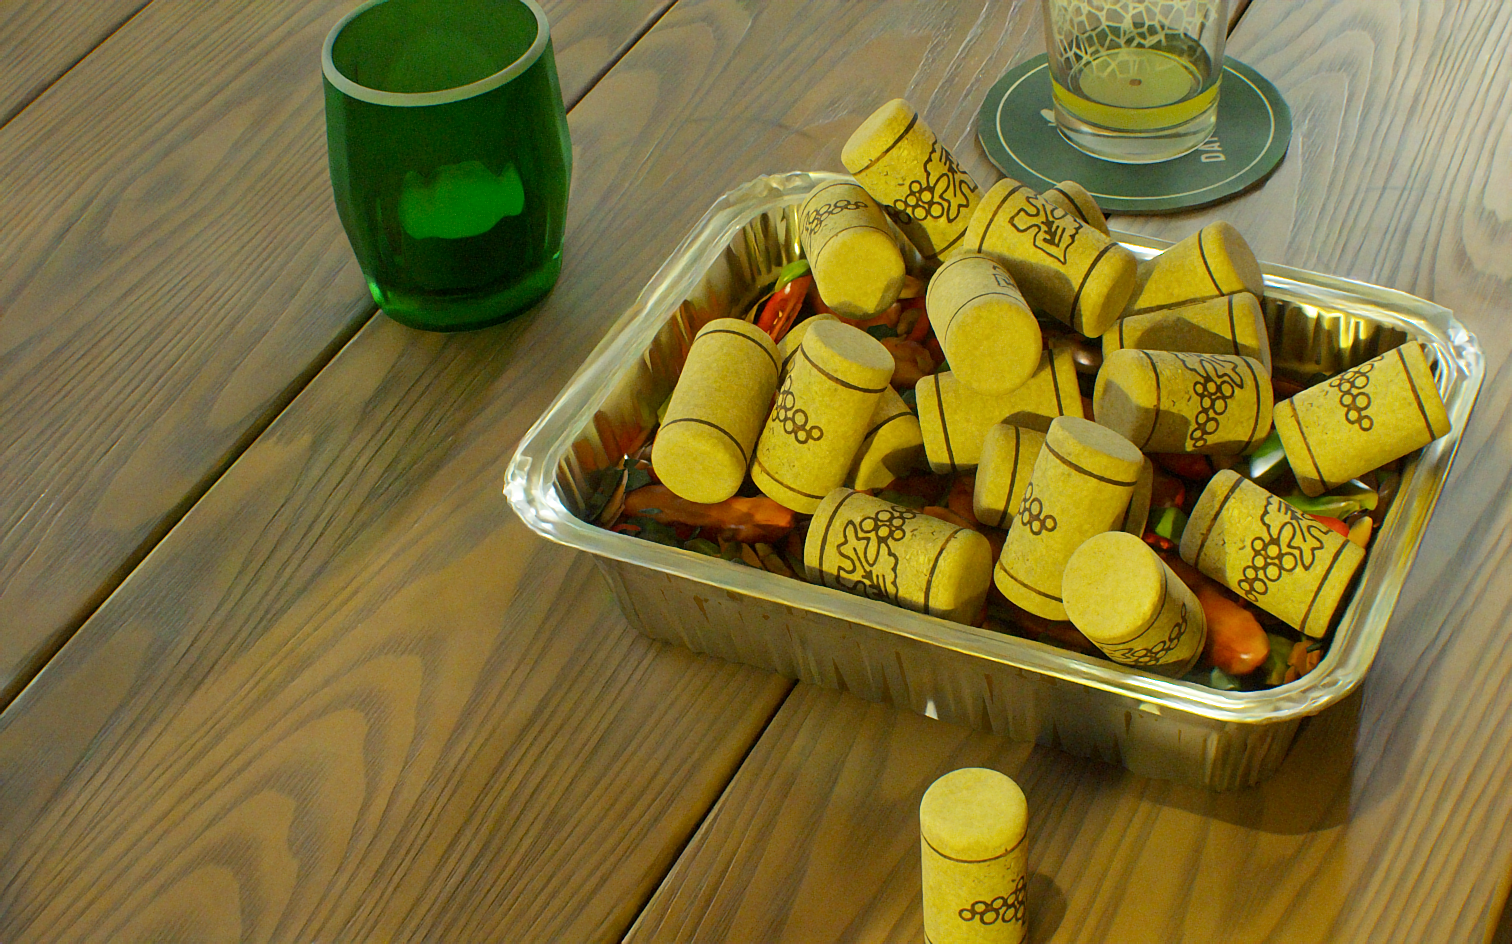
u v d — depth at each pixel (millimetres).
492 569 706
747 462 663
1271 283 708
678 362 718
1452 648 660
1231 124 840
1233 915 601
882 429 671
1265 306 705
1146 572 589
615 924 612
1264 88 855
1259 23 888
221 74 908
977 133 847
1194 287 688
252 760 659
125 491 741
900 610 623
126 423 764
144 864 634
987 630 616
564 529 652
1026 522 622
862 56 887
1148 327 680
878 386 652
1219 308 675
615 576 669
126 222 843
